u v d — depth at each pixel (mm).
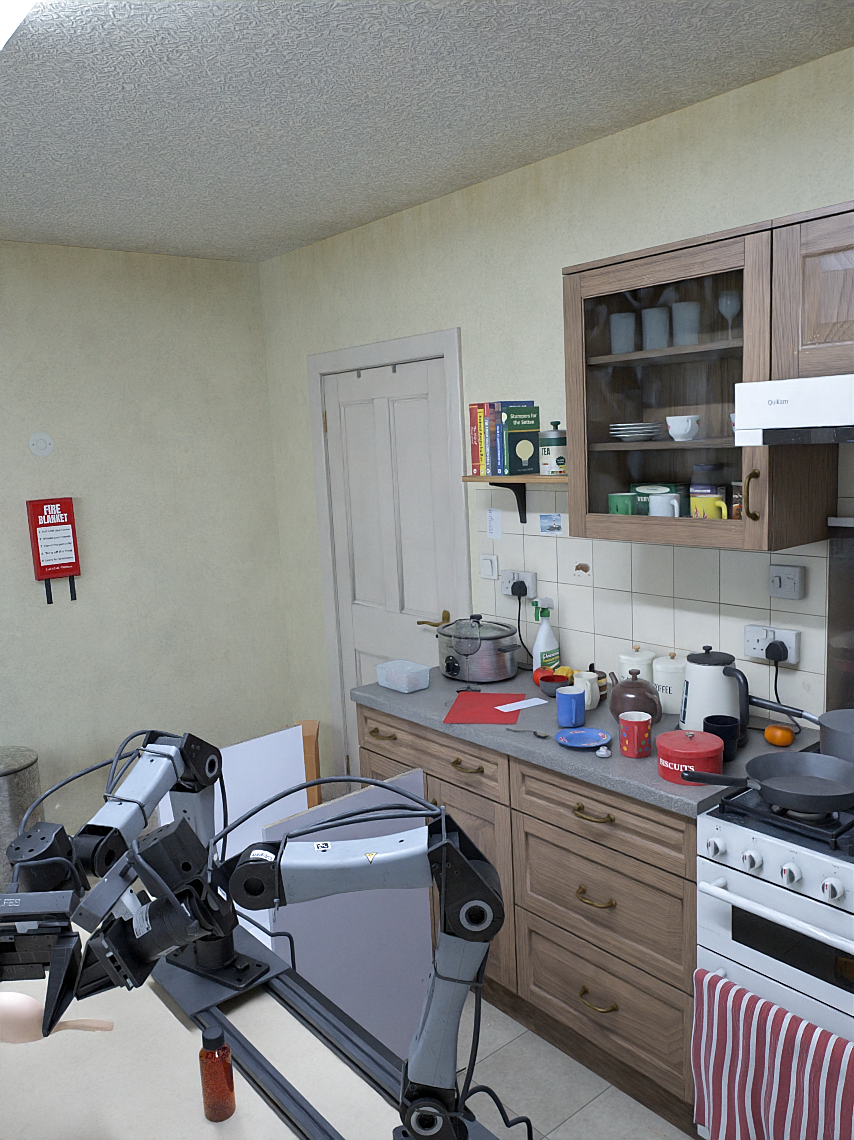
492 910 1002
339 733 4148
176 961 1578
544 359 2886
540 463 2763
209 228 3458
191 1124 1259
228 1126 1252
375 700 2831
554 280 2810
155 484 3944
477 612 3308
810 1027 1713
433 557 3486
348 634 4005
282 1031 1448
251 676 4334
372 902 2362
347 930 2312
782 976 1811
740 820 1883
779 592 2322
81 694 3819
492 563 3188
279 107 2244
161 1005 1531
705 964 1956
